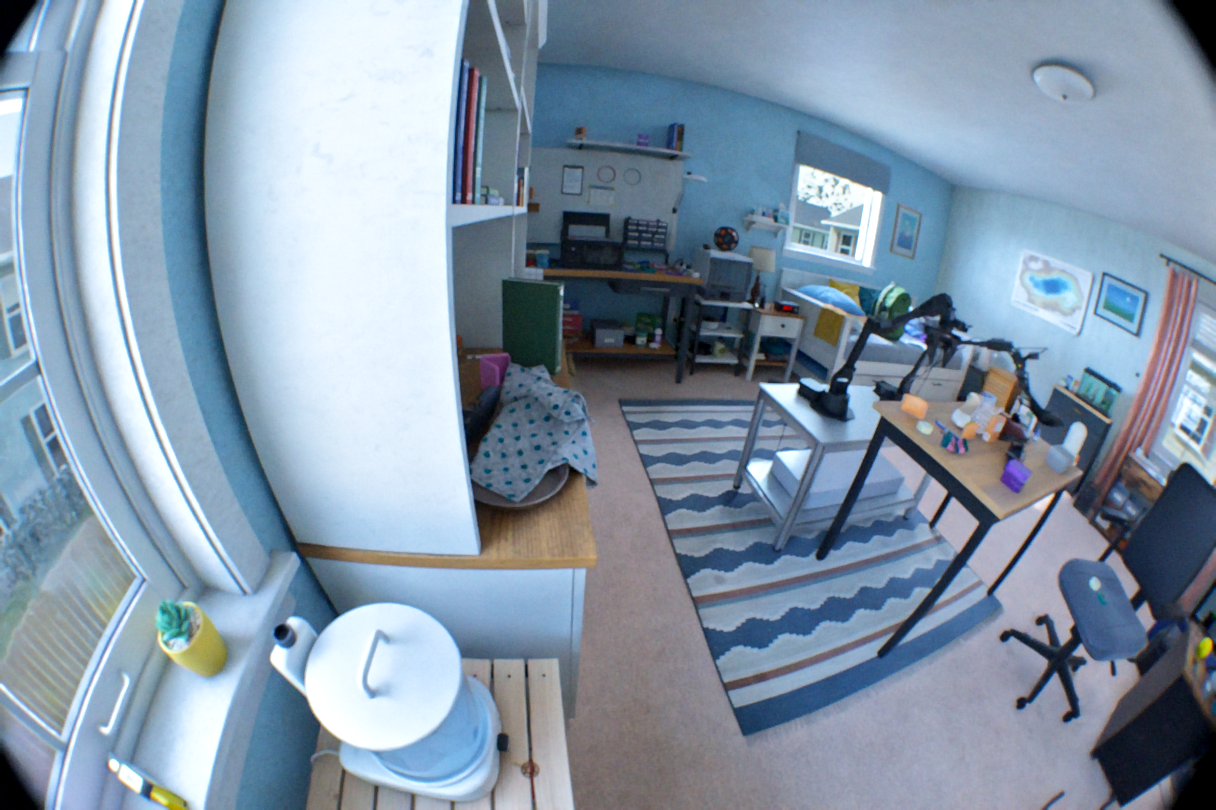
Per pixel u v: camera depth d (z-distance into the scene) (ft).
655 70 7.768
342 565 1.562
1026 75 2.181
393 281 1.054
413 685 0.864
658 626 4.006
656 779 2.451
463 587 1.709
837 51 4.615
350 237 0.965
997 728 2.010
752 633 3.886
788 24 4.234
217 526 0.940
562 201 9.390
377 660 0.902
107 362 0.557
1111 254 4.250
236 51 0.544
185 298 0.818
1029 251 7.394
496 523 1.799
